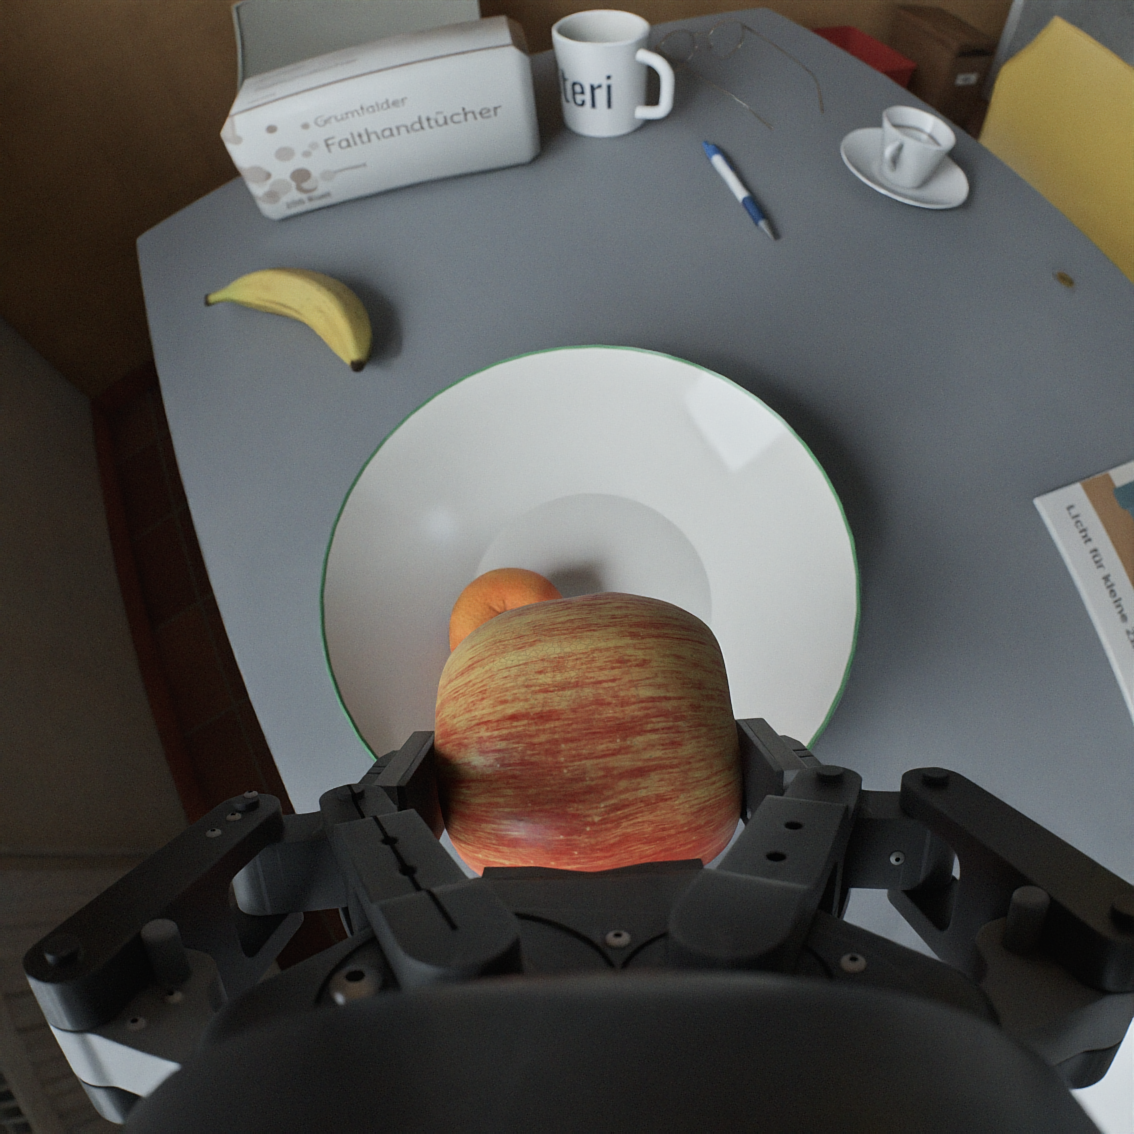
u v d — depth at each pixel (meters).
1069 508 0.351
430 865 0.074
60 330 1.094
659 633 0.134
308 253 0.462
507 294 0.430
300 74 0.386
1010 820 0.082
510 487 0.359
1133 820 0.291
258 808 0.100
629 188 0.464
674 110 0.504
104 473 1.227
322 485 0.388
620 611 0.142
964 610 0.340
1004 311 0.411
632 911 0.073
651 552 0.355
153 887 0.072
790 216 0.447
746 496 0.333
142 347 1.278
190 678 1.124
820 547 0.304
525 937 0.068
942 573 0.348
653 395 0.341
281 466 0.395
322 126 0.396
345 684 0.286
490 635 0.144
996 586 0.343
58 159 0.789
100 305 1.116
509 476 0.357
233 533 0.381
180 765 1.025
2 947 0.390
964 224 0.444
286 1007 0.054
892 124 0.430
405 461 0.331
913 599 0.344
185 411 0.417
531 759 0.123
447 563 0.346
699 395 0.333
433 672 0.318
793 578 0.311
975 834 0.080
